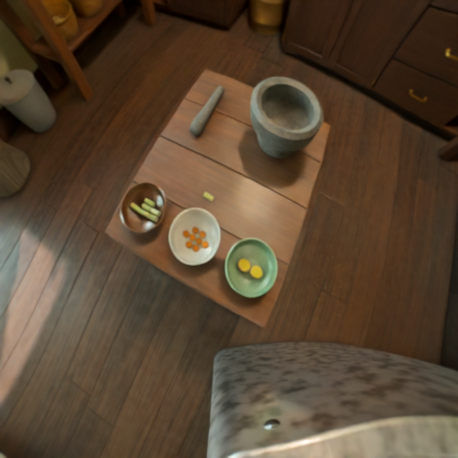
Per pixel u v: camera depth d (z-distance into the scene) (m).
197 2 1.500
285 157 0.750
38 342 1.038
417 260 1.205
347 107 1.484
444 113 1.297
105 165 1.315
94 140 1.363
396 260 1.203
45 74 1.372
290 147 0.630
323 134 0.782
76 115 1.419
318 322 1.113
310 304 1.136
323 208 1.272
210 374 1.042
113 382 1.011
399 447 0.236
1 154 1.104
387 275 1.179
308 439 0.241
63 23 1.119
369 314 1.122
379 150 1.400
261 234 0.681
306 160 0.750
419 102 1.323
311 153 0.758
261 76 1.524
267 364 0.651
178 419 0.978
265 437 0.261
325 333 1.098
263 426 0.291
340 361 0.571
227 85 0.828
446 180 1.362
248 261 0.636
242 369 0.637
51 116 1.357
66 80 1.514
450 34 1.028
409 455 0.229
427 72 1.179
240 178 0.726
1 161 1.111
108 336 1.070
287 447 0.237
